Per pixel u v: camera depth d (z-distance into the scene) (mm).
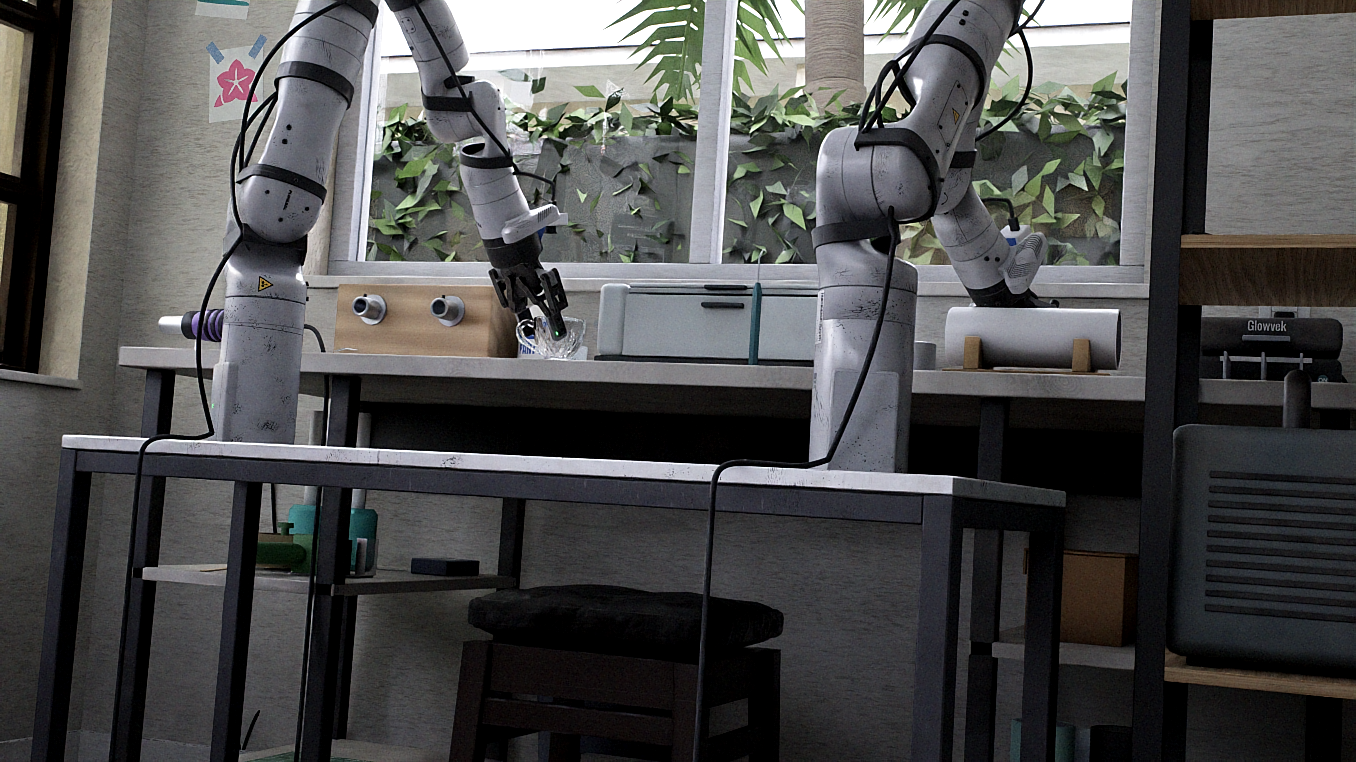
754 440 2586
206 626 2984
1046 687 1508
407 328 2737
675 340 2254
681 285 2267
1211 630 1421
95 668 3061
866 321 1463
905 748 2513
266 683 2927
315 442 2593
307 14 1907
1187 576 1432
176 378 3063
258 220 1855
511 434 2716
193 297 3067
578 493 1479
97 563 3083
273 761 2505
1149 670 1409
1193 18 1803
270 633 2935
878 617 2548
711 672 1861
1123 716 2405
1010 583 2482
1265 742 2334
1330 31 2399
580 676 1893
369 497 2891
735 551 2641
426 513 2848
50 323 3053
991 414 1898
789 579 2605
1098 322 1946
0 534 2853
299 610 2918
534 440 2722
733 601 2042
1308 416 1442
